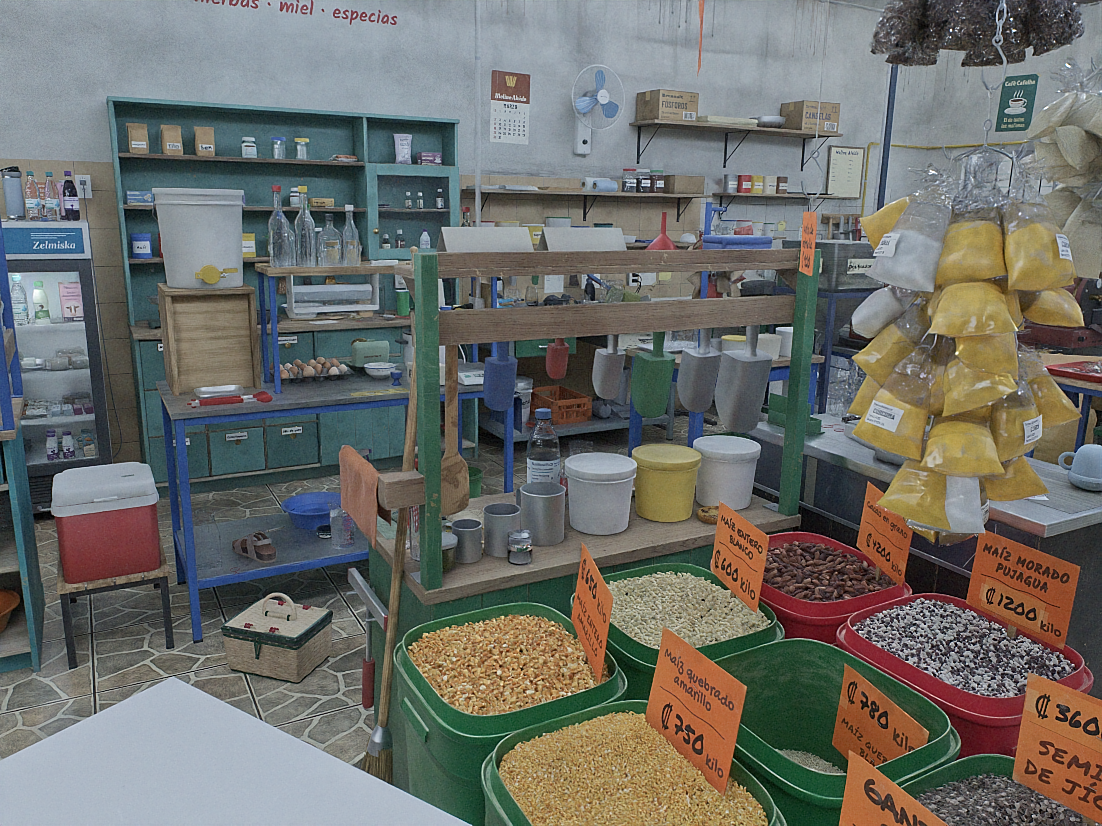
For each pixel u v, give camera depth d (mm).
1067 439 4786
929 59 1648
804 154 6863
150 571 2987
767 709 1569
